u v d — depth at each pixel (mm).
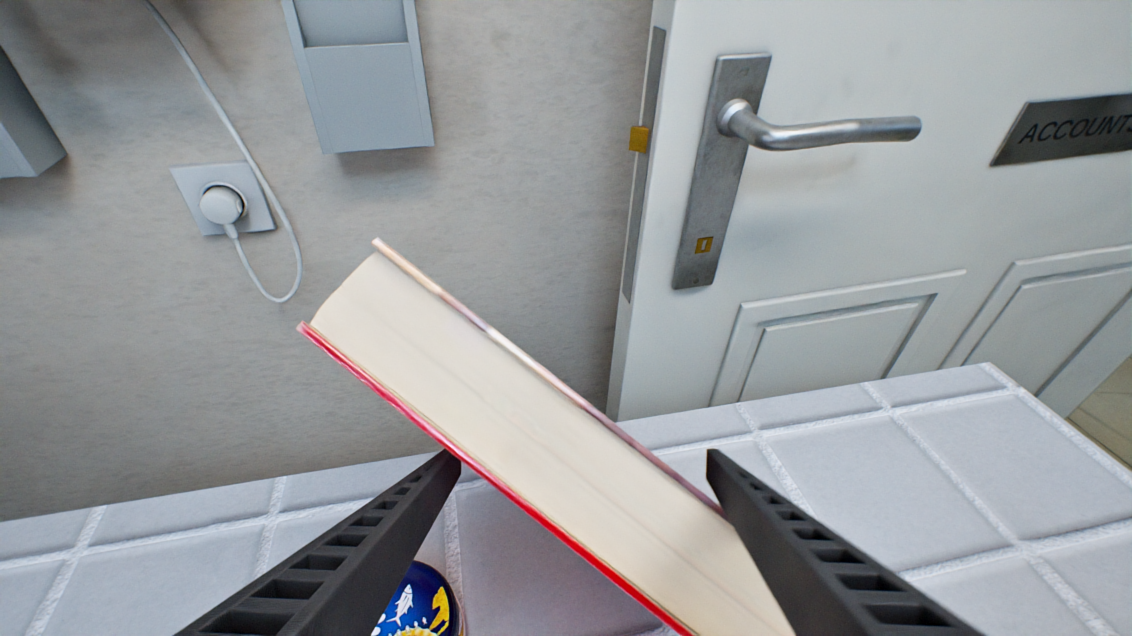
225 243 604
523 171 617
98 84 481
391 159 578
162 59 479
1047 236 587
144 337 664
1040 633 288
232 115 519
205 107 510
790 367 630
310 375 758
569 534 150
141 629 294
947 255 569
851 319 596
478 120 569
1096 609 298
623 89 577
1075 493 357
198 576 317
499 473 153
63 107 488
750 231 482
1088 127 490
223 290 642
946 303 625
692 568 154
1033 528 337
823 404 422
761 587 155
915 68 413
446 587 283
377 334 158
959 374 448
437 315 160
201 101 506
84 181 532
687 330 551
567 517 153
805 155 442
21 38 450
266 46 487
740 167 427
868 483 364
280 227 604
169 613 300
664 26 361
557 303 760
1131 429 1455
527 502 150
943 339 675
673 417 413
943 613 80
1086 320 719
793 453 385
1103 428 1458
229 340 691
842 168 460
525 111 572
